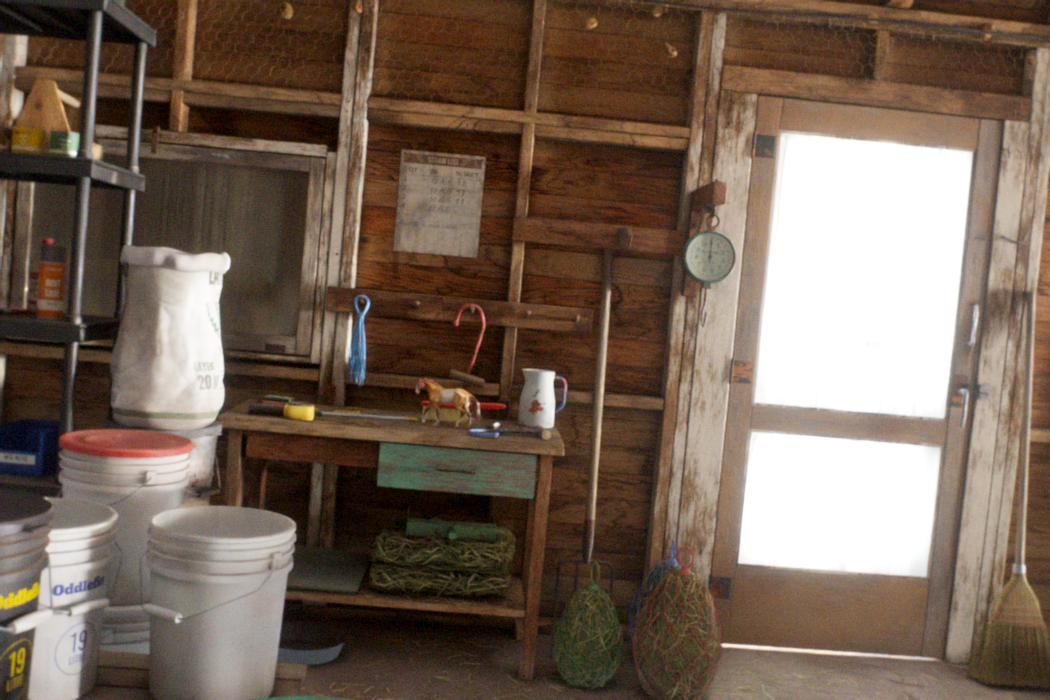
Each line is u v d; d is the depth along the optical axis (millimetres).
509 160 3866
